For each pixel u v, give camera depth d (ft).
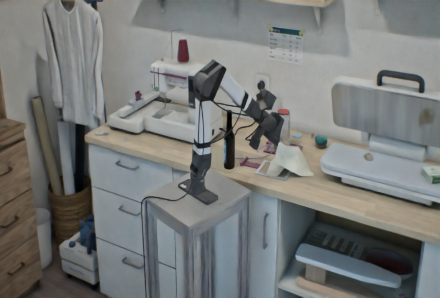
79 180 11.988
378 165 7.548
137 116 9.263
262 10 9.068
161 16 10.144
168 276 9.086
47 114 11.727
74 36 9.585
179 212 6.761
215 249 8.390
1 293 9.783
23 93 11.025
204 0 9.580
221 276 8.482
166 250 8.940
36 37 11.127
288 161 7.761
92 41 9.444
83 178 12.052
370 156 7.735
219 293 8.603
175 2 9.900
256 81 9.463
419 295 6.865
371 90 7.352
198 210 6.805
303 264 8.462
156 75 8.936
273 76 9.304
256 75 9.430
